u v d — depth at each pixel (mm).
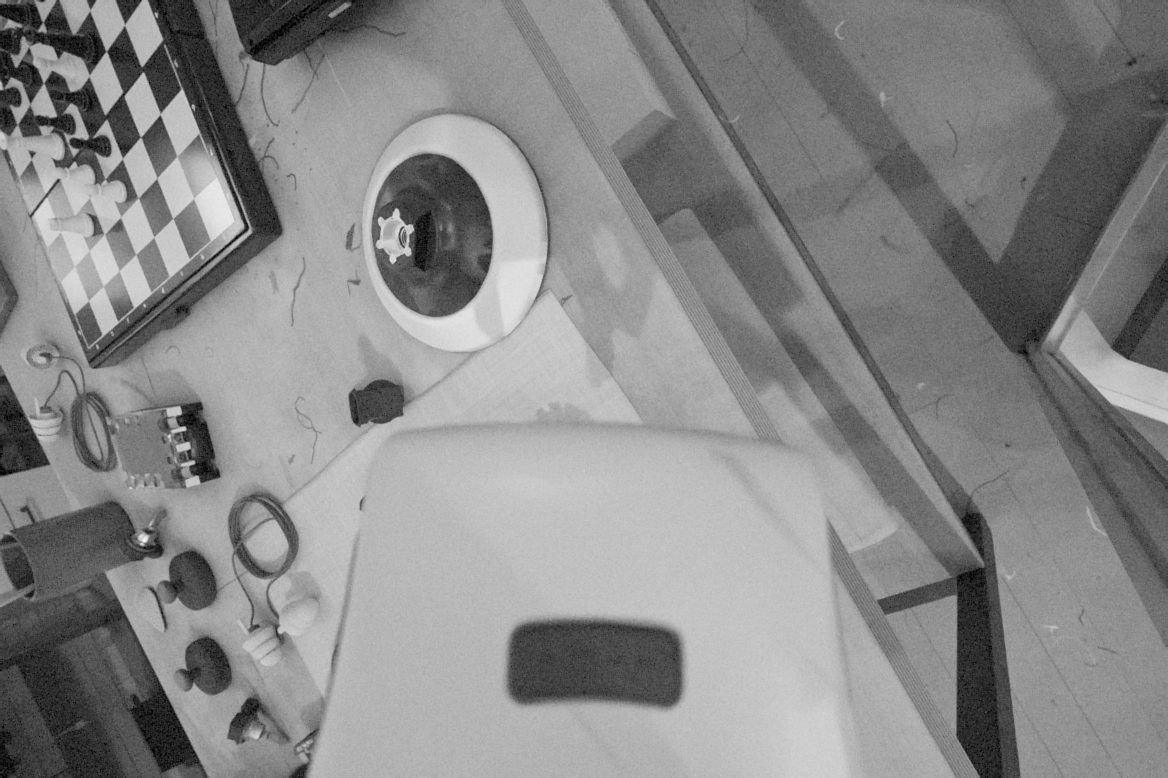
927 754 342
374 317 469
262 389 552
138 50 494
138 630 772
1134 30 891
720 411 357
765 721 79
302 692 625
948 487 1133
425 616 81
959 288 1060
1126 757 1089
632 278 365
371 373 483
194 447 593
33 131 594
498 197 373
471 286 392
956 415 1103
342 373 498
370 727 77
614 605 82
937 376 1104
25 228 694
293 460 552
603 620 82
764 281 975
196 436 595
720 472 89
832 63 1077
